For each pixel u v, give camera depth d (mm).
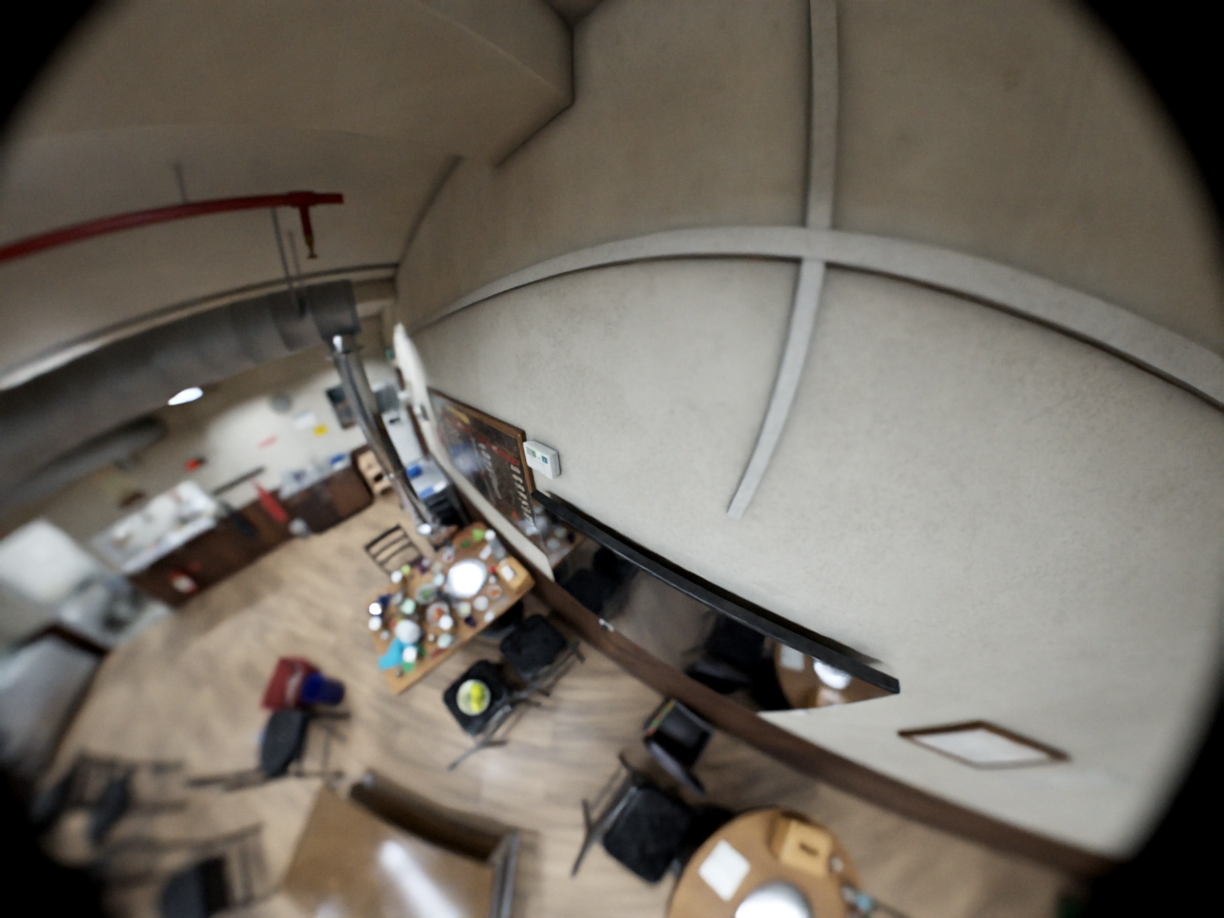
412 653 834
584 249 270
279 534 1860
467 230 419
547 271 329
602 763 816
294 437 1907
